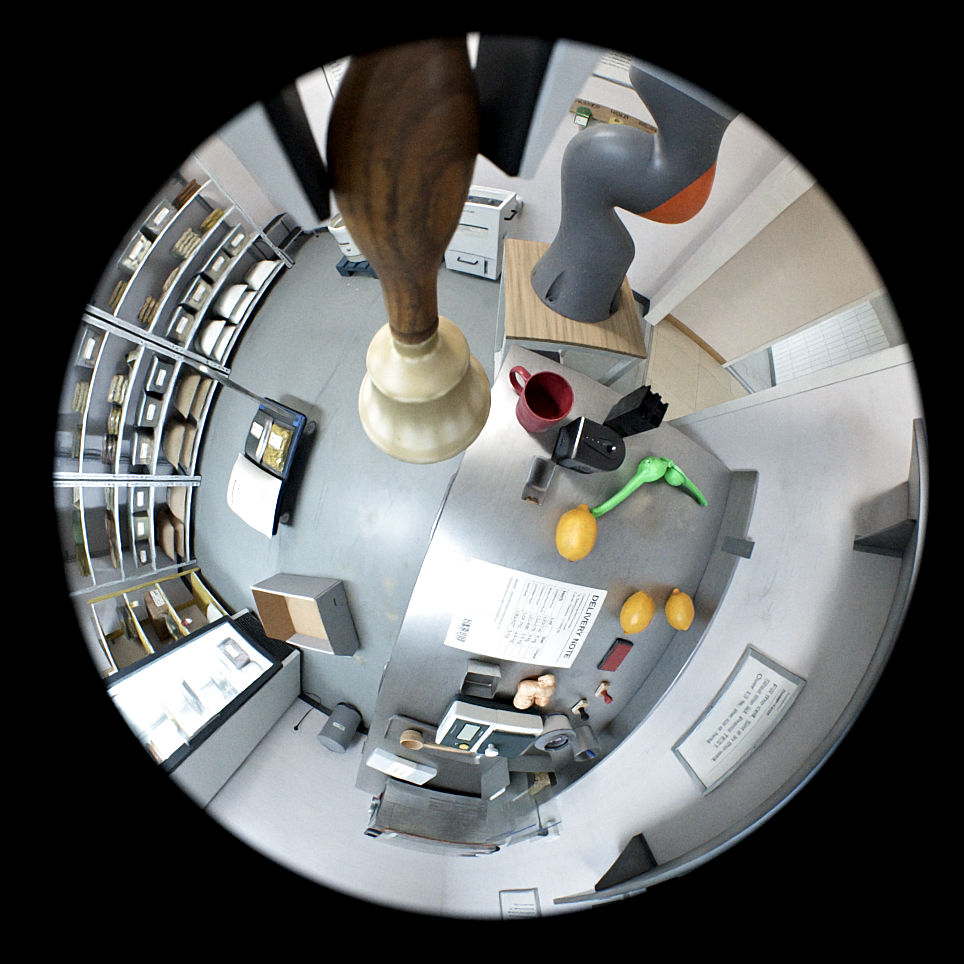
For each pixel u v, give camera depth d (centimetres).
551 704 44.3
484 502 44.7
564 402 39.6
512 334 49.1
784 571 23.5
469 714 36.9
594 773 34.2
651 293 121.9
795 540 23.0
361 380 129.5
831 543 13.3
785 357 116.2
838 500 13.4
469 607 44.1
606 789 26.0
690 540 46.0
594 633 44.9
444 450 13.5
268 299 127.4
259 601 99.4
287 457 108.7
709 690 26.6
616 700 44.8
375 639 127.0
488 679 43.9
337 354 129.2
